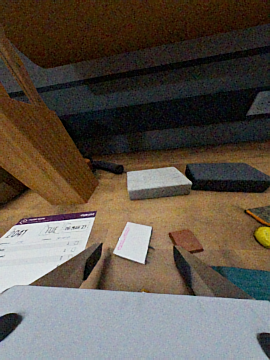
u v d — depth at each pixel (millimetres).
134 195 198
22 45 197
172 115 415
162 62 337
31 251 140
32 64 350
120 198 220
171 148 532
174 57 329
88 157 405
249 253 112
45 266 123
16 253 140
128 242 127
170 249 124
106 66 347
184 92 387
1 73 368
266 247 113
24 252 140
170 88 381
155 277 104
